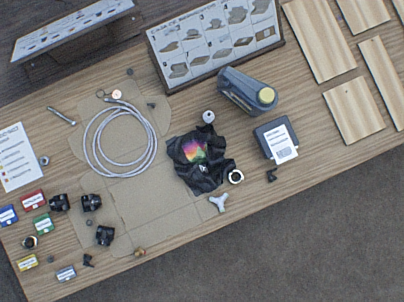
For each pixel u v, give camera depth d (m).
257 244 2.865
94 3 2.104
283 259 2.861
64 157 2.104
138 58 2.124
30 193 2.073
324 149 2.108
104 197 2.094
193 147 2.087
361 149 2.109
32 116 2.112
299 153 2.107
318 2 2.121
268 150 2.033
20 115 2.112
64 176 2.101
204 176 2.036
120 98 2.113
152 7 2.134
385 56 2.111
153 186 2.097
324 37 2.114
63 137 2.108
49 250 2.087
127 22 2.119
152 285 2.853
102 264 2.085
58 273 2.064
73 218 2.090
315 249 2.864
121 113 2.103
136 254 2.027
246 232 2.868
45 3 2.134
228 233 2.867
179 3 2.135
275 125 2.037
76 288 2.080
